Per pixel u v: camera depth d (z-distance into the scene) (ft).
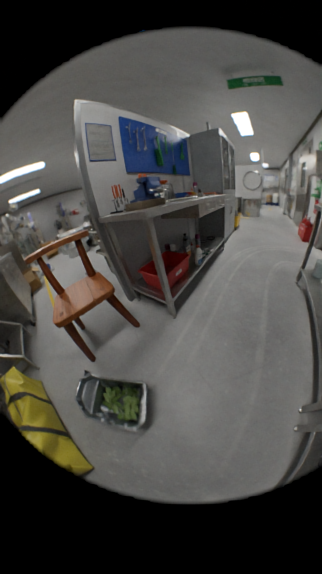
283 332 2.522
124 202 3.117
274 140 7.791
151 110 4.056
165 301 3.038
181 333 2.924
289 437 0.728
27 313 2.710
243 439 0.966
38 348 2.229
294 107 2.777
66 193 14.840
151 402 1.656
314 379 1.441
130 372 2.147
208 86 2.599
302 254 5.404
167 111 4.388
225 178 5.732
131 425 1.111
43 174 5.977
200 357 2.385
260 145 9.591
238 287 4.089
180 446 0.976
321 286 2.679
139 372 2.157
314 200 5.973
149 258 4.398
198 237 5.189
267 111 3.901
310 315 2.693
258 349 2.330
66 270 6.743
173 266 4.398
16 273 3.204
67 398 1.370
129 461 0.598
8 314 1.990
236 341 2.583
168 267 4.385
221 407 1.522
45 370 1.744
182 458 0.775
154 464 0.632
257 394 1.591
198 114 4.945
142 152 3.048
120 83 1.711
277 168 20.357
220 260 5.728
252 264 5.164
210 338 2.736
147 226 2.005
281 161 14.627
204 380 1.979
